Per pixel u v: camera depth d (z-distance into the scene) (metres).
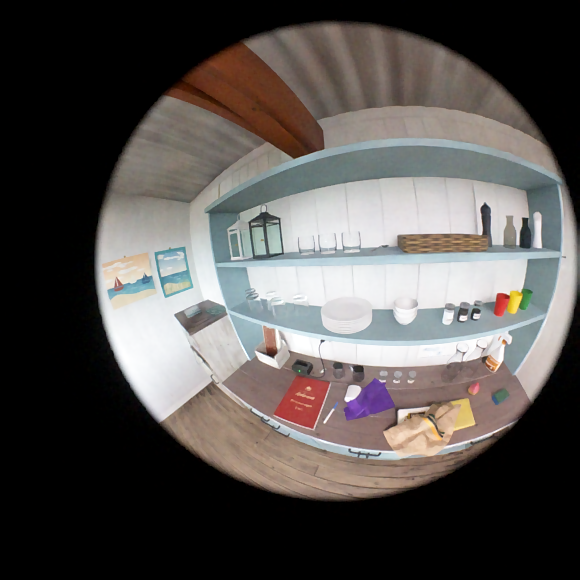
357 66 0.226
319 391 0.574
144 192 0.476
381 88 0.328
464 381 0.422
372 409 0.448
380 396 0.518
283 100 0.251
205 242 1.071
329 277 0.704
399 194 0.532
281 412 0.424
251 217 0.786
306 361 0.771
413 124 0.434
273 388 0.587
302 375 0.705
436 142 0.248
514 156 0.148
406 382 0.569
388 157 0.355
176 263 1.012
